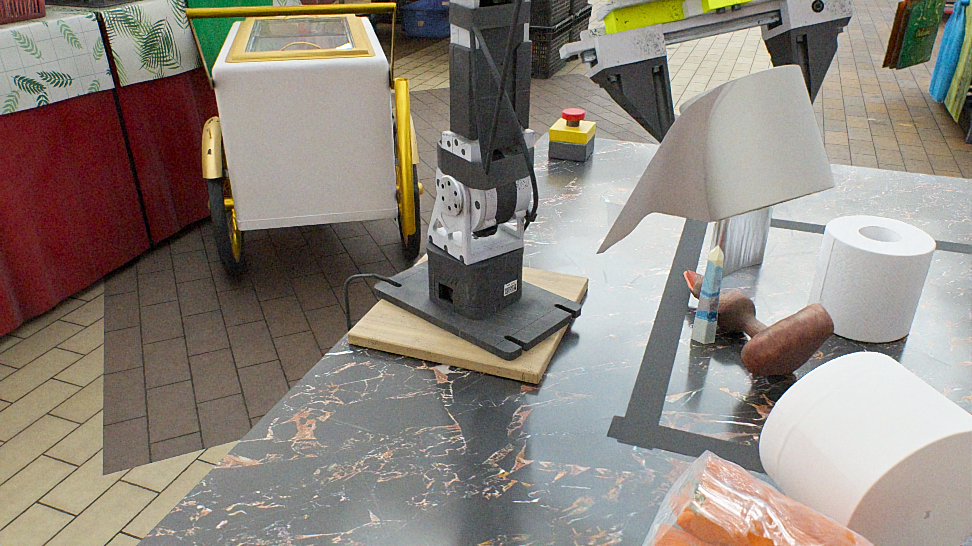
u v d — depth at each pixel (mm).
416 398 725
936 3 4686
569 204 1153
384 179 2445
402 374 760
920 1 4632
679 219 1104
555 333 802
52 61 2303
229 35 2596
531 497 610
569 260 986
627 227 465
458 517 591
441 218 790
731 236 920
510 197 752
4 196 2235
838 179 1250
